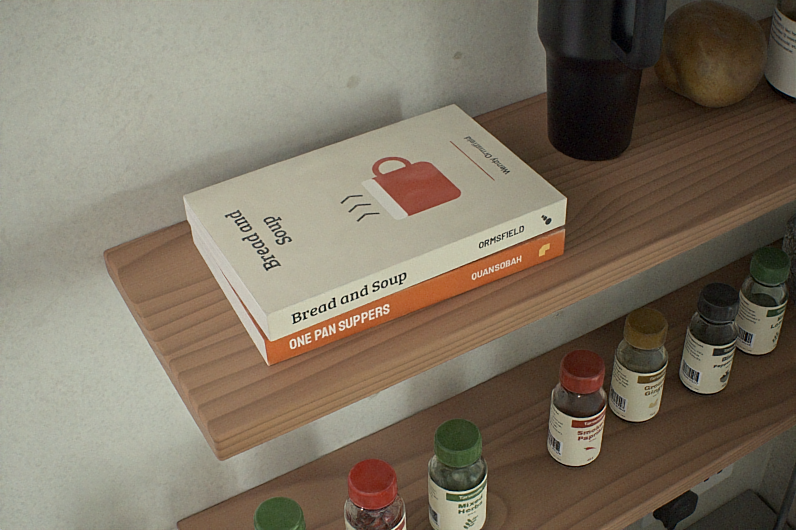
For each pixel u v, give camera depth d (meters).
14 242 0.657
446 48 0.754
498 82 0.797
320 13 0.685
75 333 0.719
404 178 0.671
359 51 0.717
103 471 0.800
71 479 0.788
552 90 0.730
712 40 0.751
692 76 0.761
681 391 0.960
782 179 0.725
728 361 0.926
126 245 0.696
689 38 0.757
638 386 0.898
